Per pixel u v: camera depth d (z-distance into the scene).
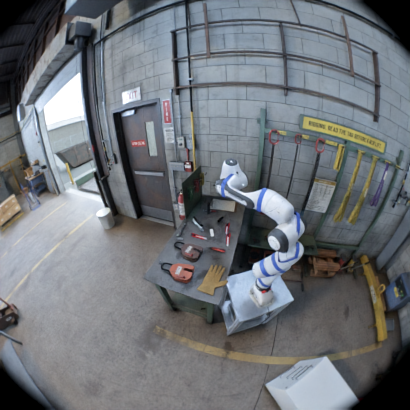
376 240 1.325
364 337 0.557
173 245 1.306
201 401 0.542
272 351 0.941
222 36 0.970
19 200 4.307
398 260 0.893
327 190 1.383
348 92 0.790
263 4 0.558
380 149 0.828
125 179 2.539
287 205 0.568
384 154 0.817
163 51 1.227
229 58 1.110
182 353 1.037
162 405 0.475
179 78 1.393
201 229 1.447
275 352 0.921
